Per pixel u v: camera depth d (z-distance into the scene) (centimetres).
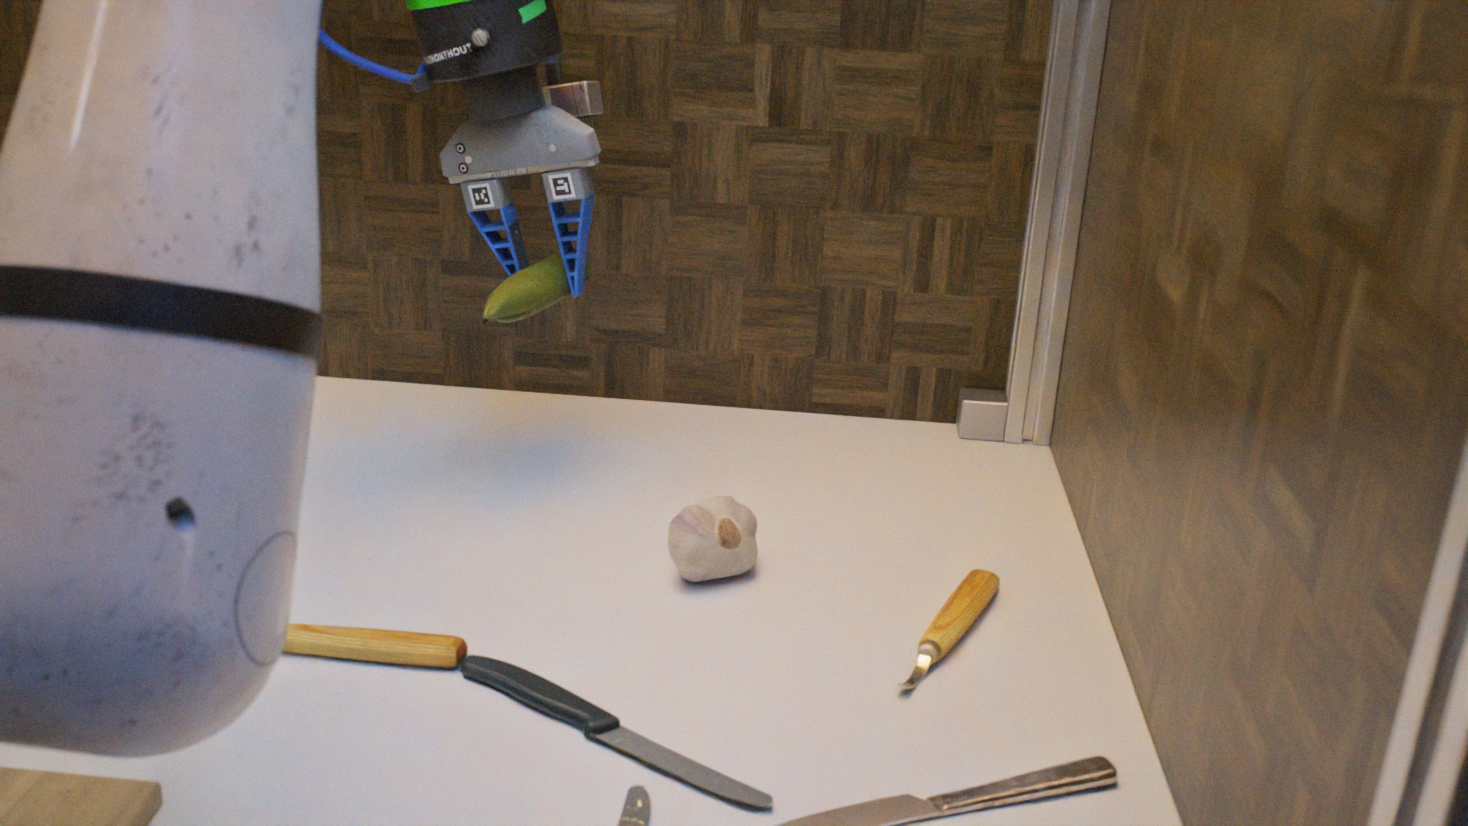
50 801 68.1
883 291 123.2
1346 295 56.2
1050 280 118.5
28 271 45.8
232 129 48.4
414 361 129.1
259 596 49.3
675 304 125.1
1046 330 120.1
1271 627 62.1
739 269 123.5
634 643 88.0
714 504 96.0
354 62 98.3
